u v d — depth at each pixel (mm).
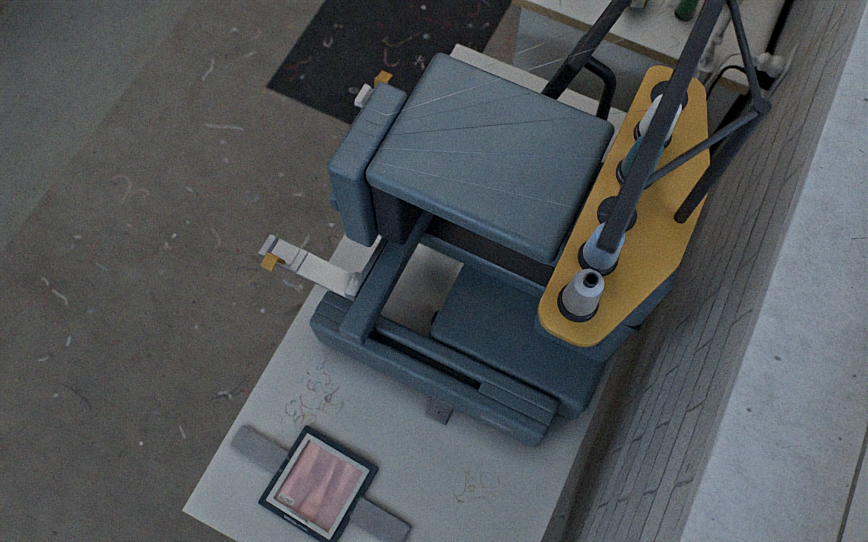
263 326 2168
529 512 1240
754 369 771
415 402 1307
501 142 940
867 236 828
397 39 2543
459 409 1270
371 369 1329
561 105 962
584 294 771
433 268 1401
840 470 734
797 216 837
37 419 2065
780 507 721
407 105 962
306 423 1293
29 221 2288
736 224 1148
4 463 2021
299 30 2561
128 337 2153
